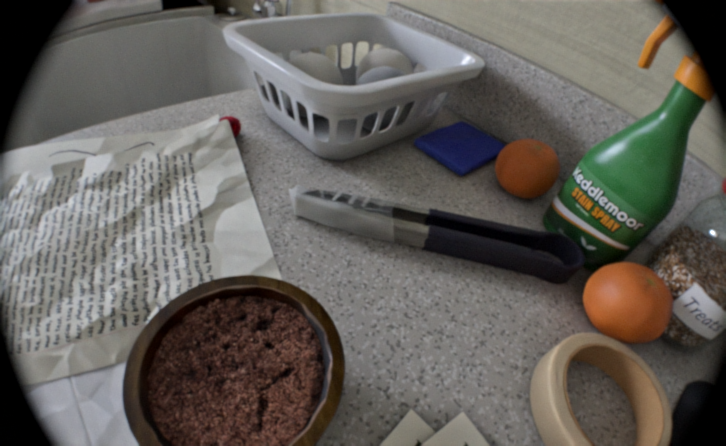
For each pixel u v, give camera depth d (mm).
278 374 150
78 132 302
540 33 343
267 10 606
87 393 155
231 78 735
